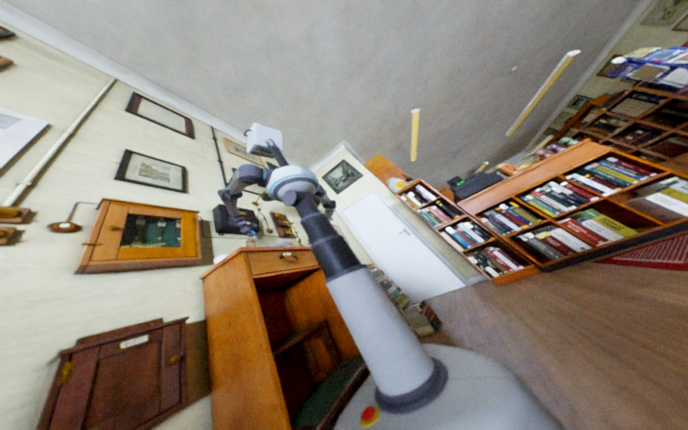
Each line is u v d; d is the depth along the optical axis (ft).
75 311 1.776
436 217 6.236
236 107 7.293
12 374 1.371
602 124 7.819
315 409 1.676
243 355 1.830
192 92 6.357
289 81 7.178
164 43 5.159
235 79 6.485
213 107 6.995
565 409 1.425
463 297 5.262
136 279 2.263
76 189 2.536
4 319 1.506
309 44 6.391
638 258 3.236
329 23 6.097
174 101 6.323
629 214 4.075
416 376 1.183
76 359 1.391
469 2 7.086
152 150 4.089
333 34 6.394
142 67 5.405
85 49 4.733
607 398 1.382
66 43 4.533
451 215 6.035
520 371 1.947
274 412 1.470
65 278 1.885
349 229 9.499
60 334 1.629
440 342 3.263
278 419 1.434
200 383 1.985
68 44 4.556
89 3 4.221
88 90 4.112
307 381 2.655
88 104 3.811
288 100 7.804
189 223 3.045
